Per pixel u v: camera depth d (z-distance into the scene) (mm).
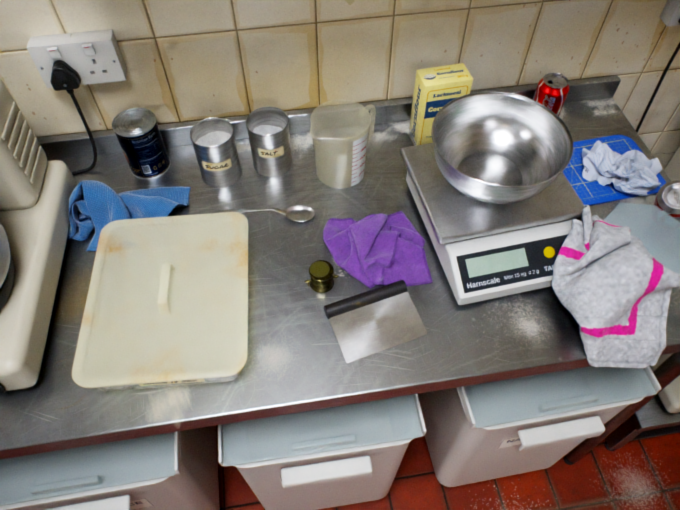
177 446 1056
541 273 976
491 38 1167
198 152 1088
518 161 1050
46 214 990
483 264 965
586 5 1140
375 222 1048
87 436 853
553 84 1186
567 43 1209
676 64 1306
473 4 1098
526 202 1000
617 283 892
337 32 1099
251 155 1212
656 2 1162
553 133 999
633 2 1153
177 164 1197
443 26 1126
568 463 1690
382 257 1011
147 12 1007
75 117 1158
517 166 1049
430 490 1657
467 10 1106
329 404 906
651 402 1545
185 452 1163
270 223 1099
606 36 1211
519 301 992
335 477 1094
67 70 1012
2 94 905
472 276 961
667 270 886
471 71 1227
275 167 1156
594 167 1170
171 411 875
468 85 1105
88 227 1063
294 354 932
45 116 1145
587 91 1296
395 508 1628
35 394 892
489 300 994
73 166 1194
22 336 850
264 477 1169
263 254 1055
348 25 1090
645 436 1667
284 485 1086
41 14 978
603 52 1244
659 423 1510
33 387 899
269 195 1143
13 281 893
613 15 1171
